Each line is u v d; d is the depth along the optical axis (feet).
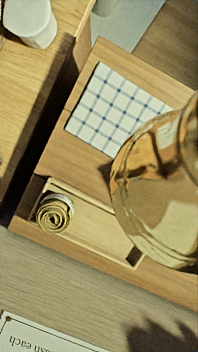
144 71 1.295
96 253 1.510
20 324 1.014
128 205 0.396
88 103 1.330
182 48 3.918
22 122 1.523
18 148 1.567
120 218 0.428
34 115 1.512
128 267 1.535
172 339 1.396
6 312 1.033
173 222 0.324
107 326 1.246
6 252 1.390
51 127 2.345
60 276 1.429
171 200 0.297
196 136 0.212
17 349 0.914
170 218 0.323
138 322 1.388
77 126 1.364
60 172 1.444
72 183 1.463
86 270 1.612
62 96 2.084
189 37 3.875
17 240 1.545
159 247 0.378
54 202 1.290
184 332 1.509
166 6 3.755
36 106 1.497
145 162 0.351
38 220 1.291
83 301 1.329
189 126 0.220
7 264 1.306
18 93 1.476
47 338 1.015
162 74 1.299
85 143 1.398
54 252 1.623
